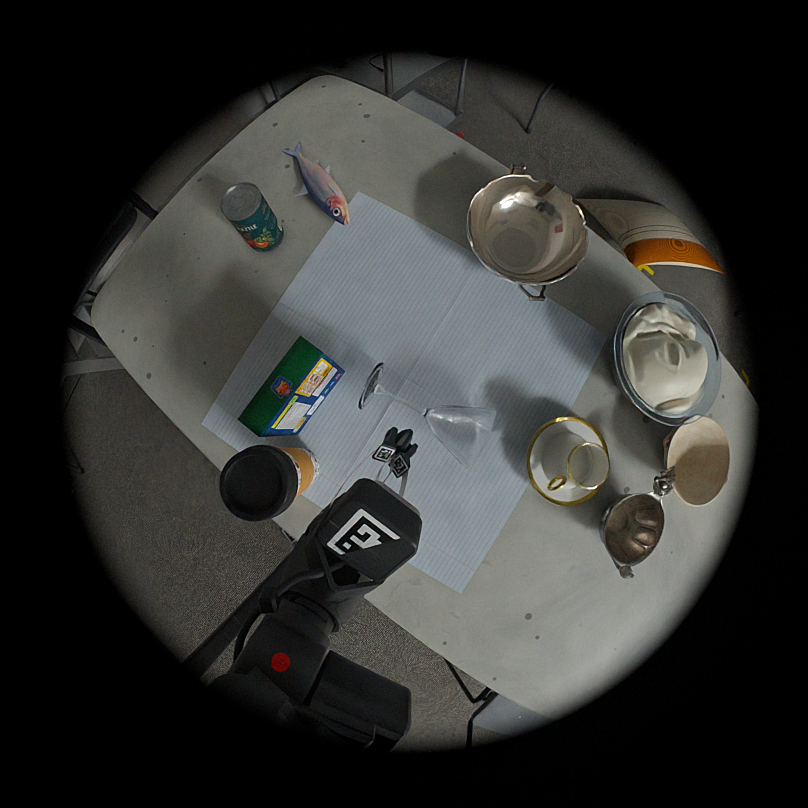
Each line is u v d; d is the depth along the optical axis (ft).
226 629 1.751
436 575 1.542
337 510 0.569
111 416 4.054
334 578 0.608
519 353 1.635
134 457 4.004
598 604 1.523
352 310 1.658
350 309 1.659
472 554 1.550
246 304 1.668
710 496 1.410
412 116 1.771
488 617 1.524
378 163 1.739
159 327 1.661
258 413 1.187
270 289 1.674
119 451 4.011
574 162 4.361
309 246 1.694
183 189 1.741
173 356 1.646
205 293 1.675
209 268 1.688
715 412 1.606
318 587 0.587
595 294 1.665
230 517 3.936
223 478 1.080
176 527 3.923
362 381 1.626
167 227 1.717
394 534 0.562
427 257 1.682
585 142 4.402
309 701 0.402
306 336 1.647
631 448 1.593
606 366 1.631
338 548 0.600
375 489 0.604
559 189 1.491
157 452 4.010
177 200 1.734
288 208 1.716
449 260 1.680
